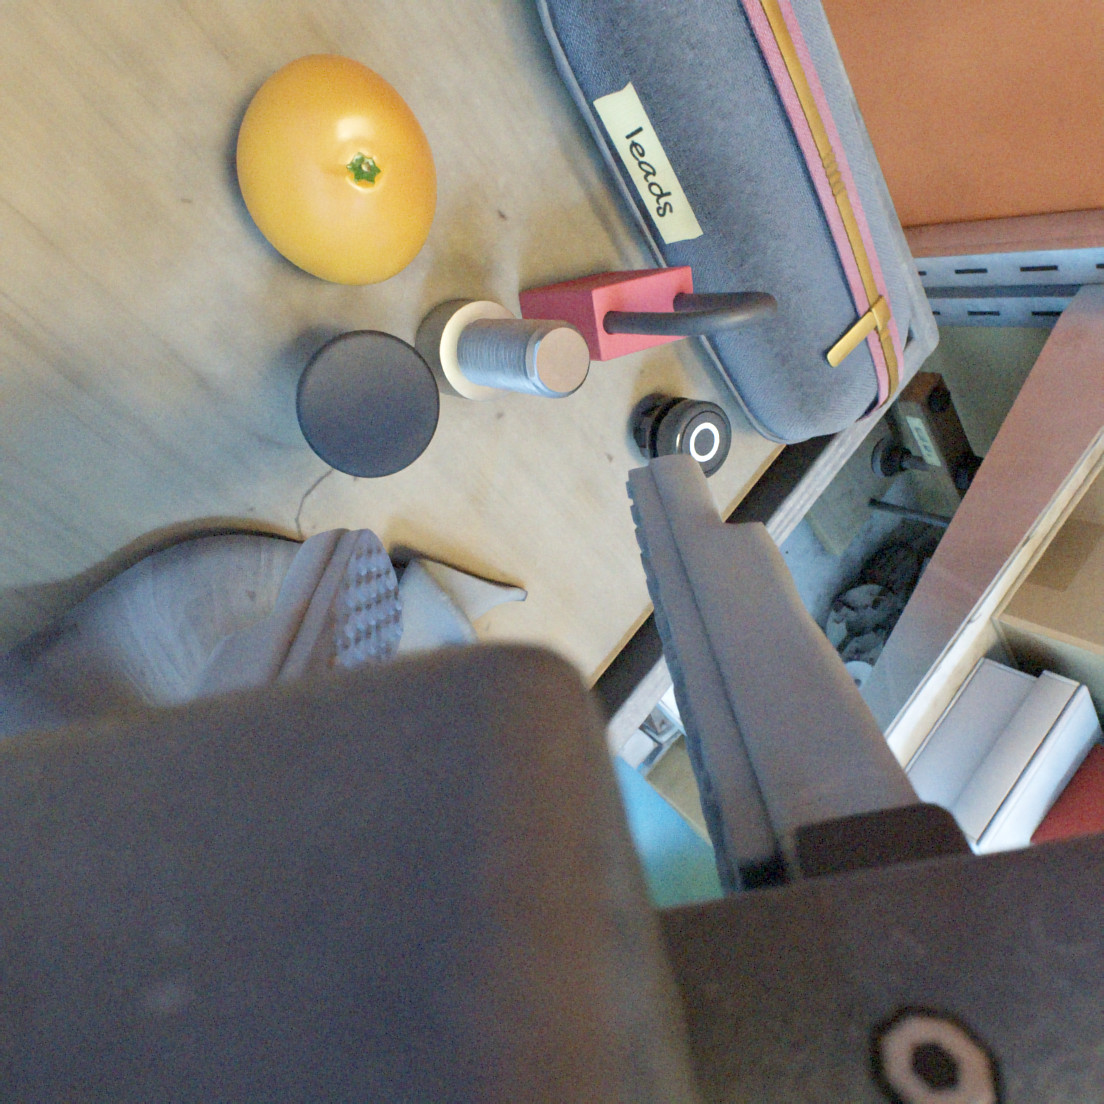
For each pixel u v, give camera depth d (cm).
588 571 30.0
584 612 30.4
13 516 19.5
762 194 23.0
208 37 18.9
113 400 19.9
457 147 22.8
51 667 18.9
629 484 10.9
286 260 21.2
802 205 23.7
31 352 18.8
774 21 20.7
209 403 21.1
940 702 42.4
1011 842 38.9
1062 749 39.1
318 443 19.0
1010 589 42.9
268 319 21.3
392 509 24.9
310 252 18.2
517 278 25.0
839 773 5.6
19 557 19.8
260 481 22.5
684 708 7.2
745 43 20.9
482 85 22.7
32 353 18.8
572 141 24.7
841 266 25.2
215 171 19.7
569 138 24.6
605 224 26.2
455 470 25.7
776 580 7.9
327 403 18.8
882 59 53.3
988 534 43.9
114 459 20.3
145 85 18.5
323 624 9.4
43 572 20.2
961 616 41.8
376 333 19.0
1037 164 51.8
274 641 9.0
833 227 24.0
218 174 19.8
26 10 17.0
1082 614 39.7
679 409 26.9
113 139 18.4
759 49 21.1
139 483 20.8
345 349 18.7
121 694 20.2
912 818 5.0
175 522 21.5
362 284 19.7
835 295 25.5
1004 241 54.5
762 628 7.3
